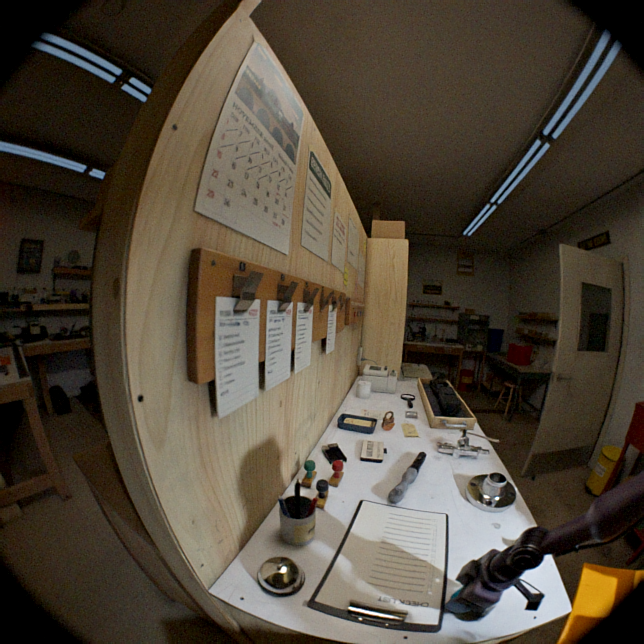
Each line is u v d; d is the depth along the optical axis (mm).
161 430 196
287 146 391
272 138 336
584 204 1342
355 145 1600
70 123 610
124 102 673
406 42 563
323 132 1453
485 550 270
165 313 204
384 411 1053
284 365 436
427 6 302
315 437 748
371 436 825
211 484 264
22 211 987
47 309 1509
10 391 464
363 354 1635
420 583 230
